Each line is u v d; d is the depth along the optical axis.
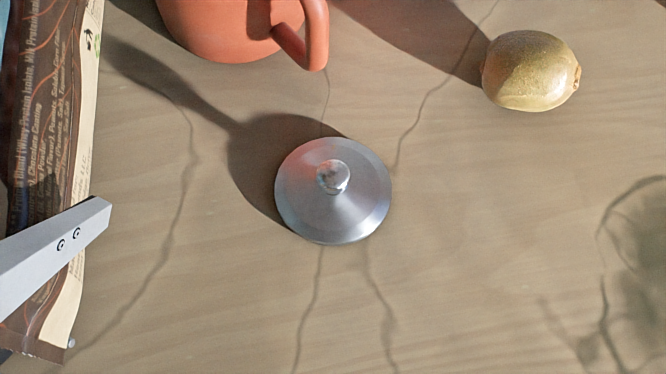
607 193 0.652
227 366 0.606
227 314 0.618
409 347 0.612
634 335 0.617
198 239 0.637
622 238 0.641
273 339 0.613
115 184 0.650
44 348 0.345
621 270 0.633
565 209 0.648
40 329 0.336
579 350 0.613
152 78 0.680
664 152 0.664
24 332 0.329
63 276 0.338
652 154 0.663
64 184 0.339
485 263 0.633
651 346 0.614
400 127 0.668
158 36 0.692
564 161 0.661
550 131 0.669
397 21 0.699
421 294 0.625
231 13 0.624
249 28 0.644
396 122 0.670
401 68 0.685
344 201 0.638
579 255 0.636
